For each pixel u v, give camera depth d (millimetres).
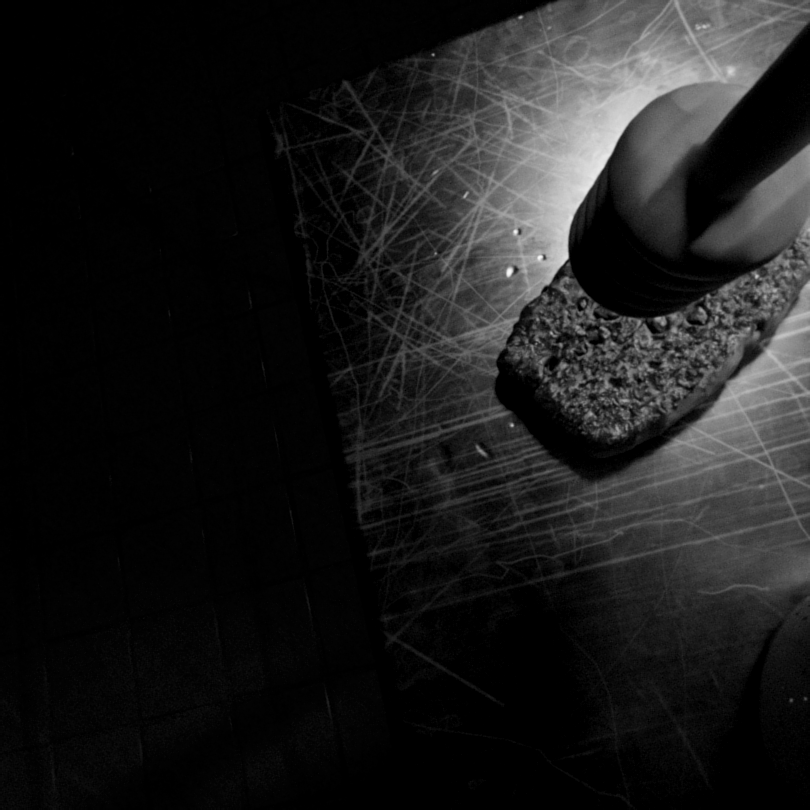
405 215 195
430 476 174
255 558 1127
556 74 195
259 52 1396
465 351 181
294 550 1115
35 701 1151
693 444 162
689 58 187
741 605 151
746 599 151
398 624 167
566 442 169
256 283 1259
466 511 170
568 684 155
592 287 91
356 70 1328
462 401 178
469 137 197
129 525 1195
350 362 187
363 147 204
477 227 189
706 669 150
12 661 1179
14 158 1475
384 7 1351
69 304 1344
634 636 155
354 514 177
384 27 1339
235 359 1228
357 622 1063
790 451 157
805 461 156
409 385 182
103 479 1229
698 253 67
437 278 188
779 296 154
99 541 1199
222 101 1385
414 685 163
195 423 1215
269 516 1140
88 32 1522
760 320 153
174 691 1100
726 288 156
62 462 1257
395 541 172
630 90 189
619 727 151
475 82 201
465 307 184
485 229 188
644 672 152
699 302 156
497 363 169
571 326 162
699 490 159
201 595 1132
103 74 1480
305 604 1089
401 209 196
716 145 60
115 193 1388
